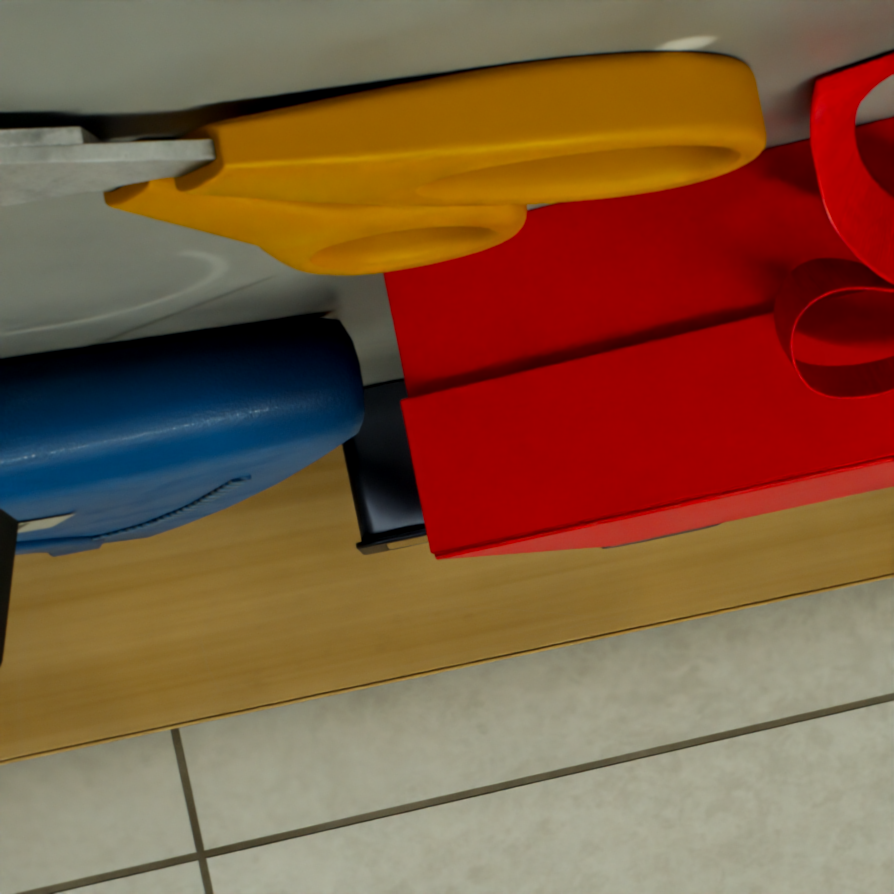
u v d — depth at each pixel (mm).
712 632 755
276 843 708
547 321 397
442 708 725
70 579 666
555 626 714
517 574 710
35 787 684
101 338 441
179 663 676
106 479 446
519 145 290
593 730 741
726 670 757
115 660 670
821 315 383
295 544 687
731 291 389
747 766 759
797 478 388
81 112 273
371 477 604
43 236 338
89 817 689
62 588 665
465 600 704
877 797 775
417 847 722
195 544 677
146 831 695
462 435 401
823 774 768
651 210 390
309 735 711
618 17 280
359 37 265
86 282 381
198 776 700
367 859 717
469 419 400
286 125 280
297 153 281
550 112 291
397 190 296
